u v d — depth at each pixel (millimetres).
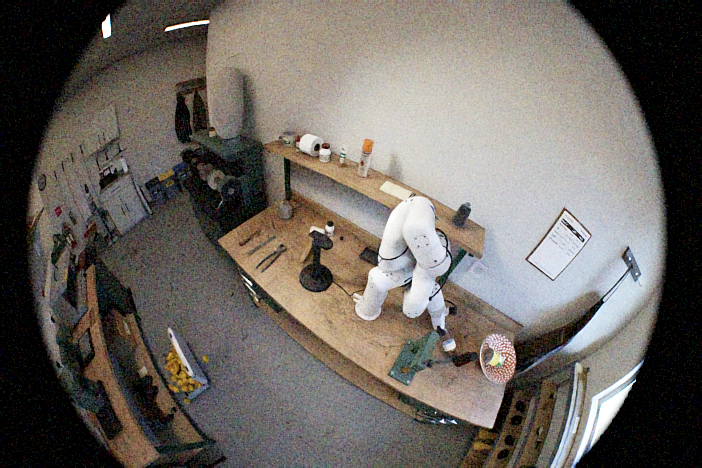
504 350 737
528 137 466
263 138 1317
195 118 2407
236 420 958
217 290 1747
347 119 886
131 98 1200
